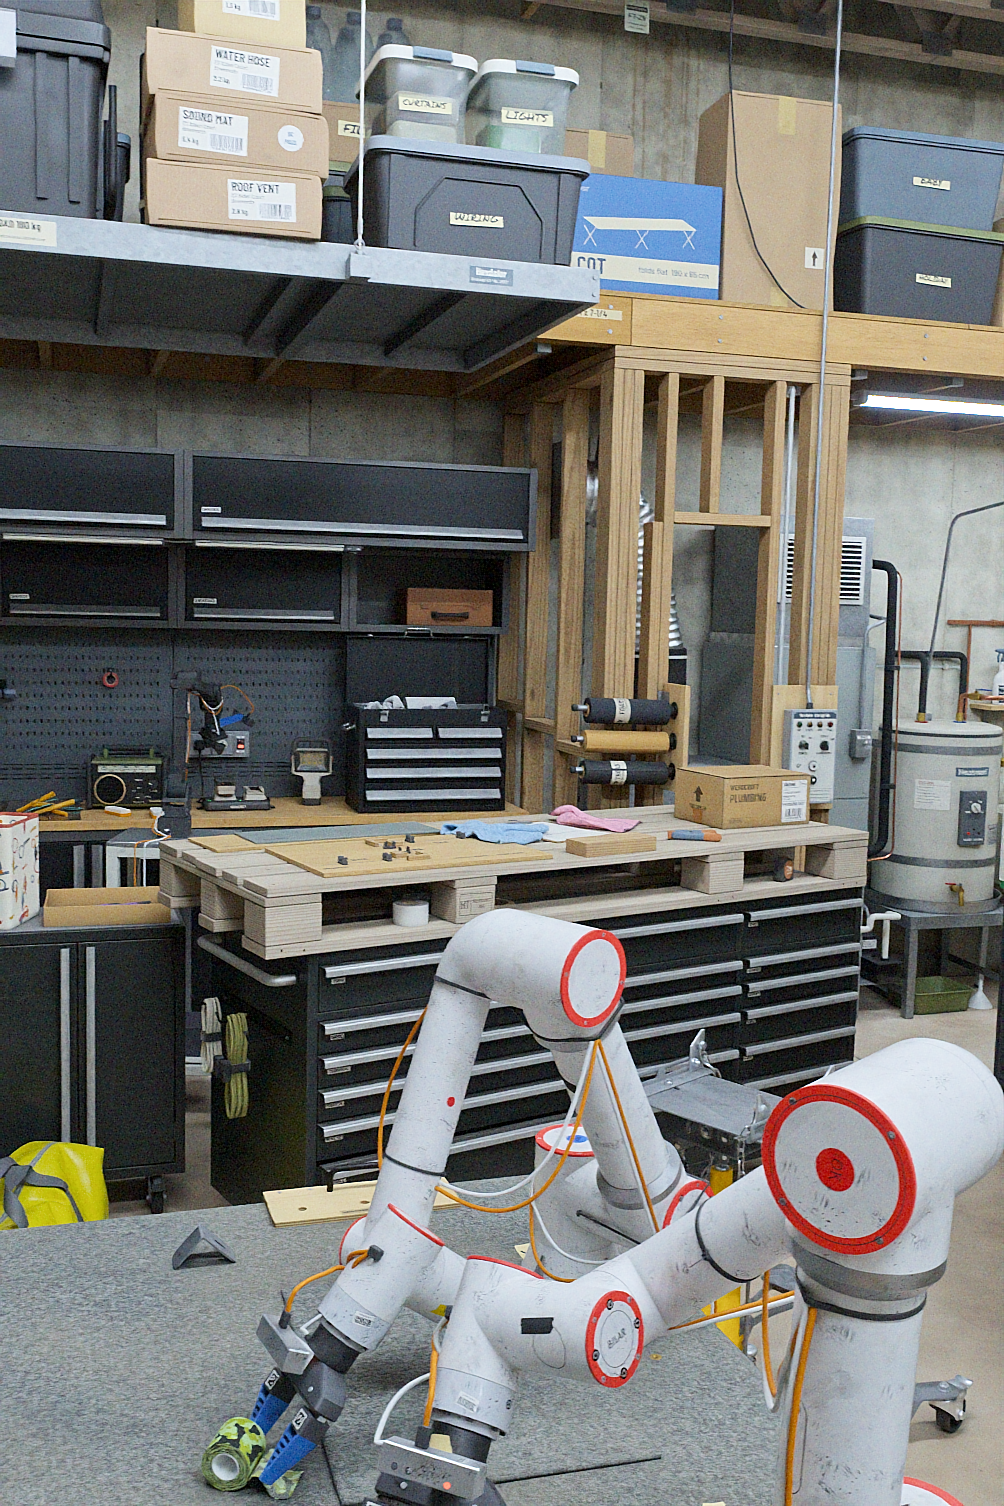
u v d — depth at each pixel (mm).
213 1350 1819
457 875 3449
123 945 3910
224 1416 1673
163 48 3128
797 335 4959
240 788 5776
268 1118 3505
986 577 6786
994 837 6325
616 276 4850
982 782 6217
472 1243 2142
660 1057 3895
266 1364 1789
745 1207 1220
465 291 3399
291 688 5794
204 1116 4827
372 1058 3359
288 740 5813
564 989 1634
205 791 5736
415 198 3392
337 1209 2229
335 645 5829
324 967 3287
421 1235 1583
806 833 4170
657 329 4807
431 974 3464
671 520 4893
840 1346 997
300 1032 3324
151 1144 3992
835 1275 982
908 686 6724
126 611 5364
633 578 4875
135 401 5579
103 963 3898
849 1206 968
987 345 5182
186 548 5458
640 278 4873
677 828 4203
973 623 6552
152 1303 1936
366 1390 1727
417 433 5917
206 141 3165
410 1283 1581
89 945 3881
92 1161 3680
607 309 4749
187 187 3166
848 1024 4299
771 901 4066
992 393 5687
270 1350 1544
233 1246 2113
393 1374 1764
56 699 5532
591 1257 1952
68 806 5420
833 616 5113
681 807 4381
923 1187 946
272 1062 3472
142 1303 1936
